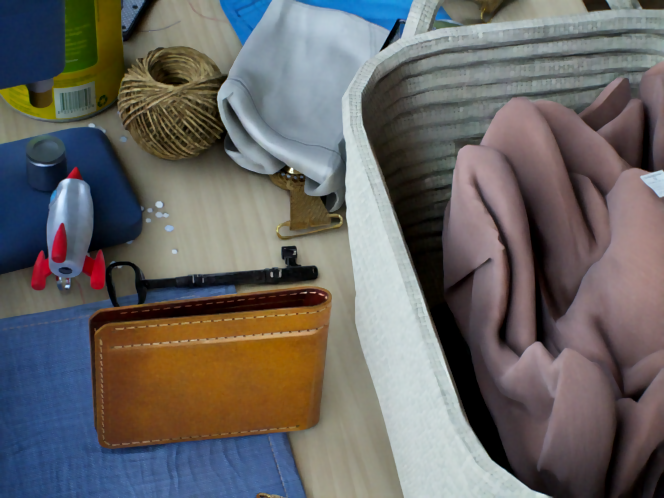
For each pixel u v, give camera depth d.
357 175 0.825
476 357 0.826
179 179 1.031
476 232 0.800
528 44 0.907
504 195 0.787
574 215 0.814
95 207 0.983
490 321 0.799
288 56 1.084
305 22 1.099
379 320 0.863
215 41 1.116
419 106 0.912
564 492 0.750
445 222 0.874
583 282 0.809
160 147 1.019
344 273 0.987
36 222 0.973
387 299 0.802
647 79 0.894
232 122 1.011
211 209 1.016
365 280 0.868
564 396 0.720
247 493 0.880
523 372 0.748
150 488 0.880
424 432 0.777
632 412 0.741
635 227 0.772
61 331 0.944
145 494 0.877
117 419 0.875
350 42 1.083
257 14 1.125
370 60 0.874
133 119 1.016
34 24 0.897
